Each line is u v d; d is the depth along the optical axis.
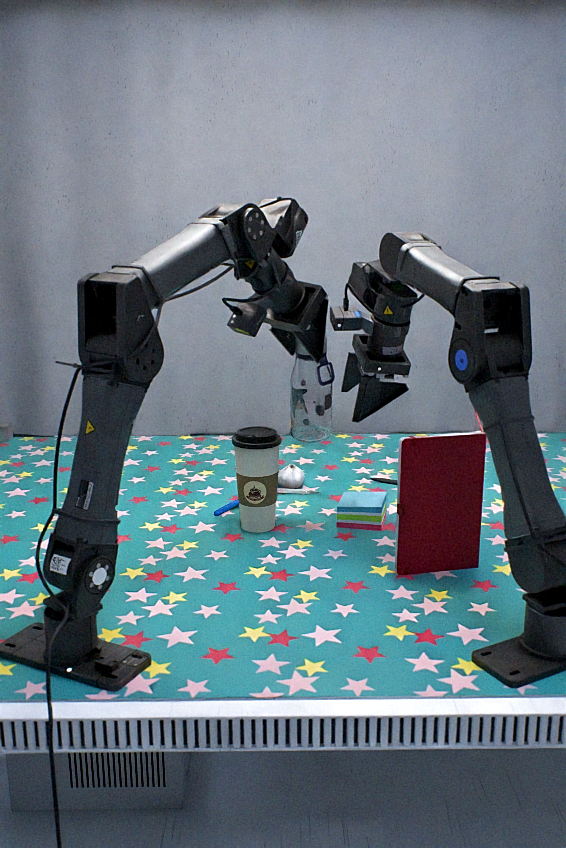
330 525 1.436
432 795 1.587
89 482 0.978
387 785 1.615
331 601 1.164
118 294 0.950
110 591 1.199
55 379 1.966
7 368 1.977
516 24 1.794
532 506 0.998
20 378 1.979
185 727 0.919
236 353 1.963
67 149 1.848
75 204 1.878
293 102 1.818
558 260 1.911
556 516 1.003
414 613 1.129
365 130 1.831
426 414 1.996
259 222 1.110
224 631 1.085
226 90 1.816
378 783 1.621
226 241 1.075
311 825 1.513
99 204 1.871
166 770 1.533
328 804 1.565
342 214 1.885
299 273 1.915
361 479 1.671
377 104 1.818
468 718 0.919
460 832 1.494
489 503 1.535
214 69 1.806
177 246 1.032
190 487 1.631
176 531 1.415
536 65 1.813
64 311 1.934
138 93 1.807
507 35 1.798
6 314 1.943
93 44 1.789
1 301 1.936
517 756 1.696
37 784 1.538
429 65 1.807
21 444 1.928
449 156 1.848
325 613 1.131
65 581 0.976
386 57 1.797
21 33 1.782
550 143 1.850
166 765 1.530
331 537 1.385
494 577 1.235
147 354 0.984
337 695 0.943
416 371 1.977
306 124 1.837
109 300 1.014
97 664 0.979
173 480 1.673
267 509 1.400
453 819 1.525
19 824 1.520
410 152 1.853
